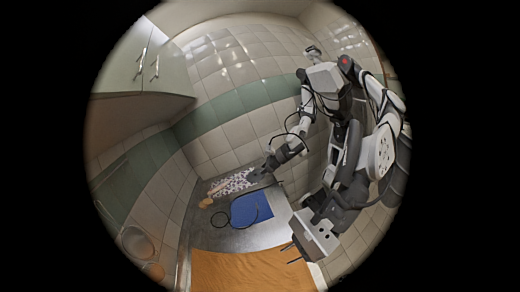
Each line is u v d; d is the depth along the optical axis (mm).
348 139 85
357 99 305
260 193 501
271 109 737
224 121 730
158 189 330
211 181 795
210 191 613
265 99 709
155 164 389
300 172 959
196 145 759
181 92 389
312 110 509
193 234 308
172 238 175
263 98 706
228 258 165
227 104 694
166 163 501
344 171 77
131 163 180
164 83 231
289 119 774
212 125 728
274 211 365
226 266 114
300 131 508
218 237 295
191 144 751
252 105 715
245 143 798
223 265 118
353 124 74
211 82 624
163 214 255
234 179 709
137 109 144
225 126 742
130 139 199
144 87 111
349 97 244
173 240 167
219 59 560
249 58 585
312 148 887
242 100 696
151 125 403
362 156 57
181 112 661
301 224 68
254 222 343
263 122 762
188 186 634
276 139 814
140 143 290
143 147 313
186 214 413
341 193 75
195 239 272
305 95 530
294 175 959
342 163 86
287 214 320
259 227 312
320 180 1080
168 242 123
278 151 512
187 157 780
